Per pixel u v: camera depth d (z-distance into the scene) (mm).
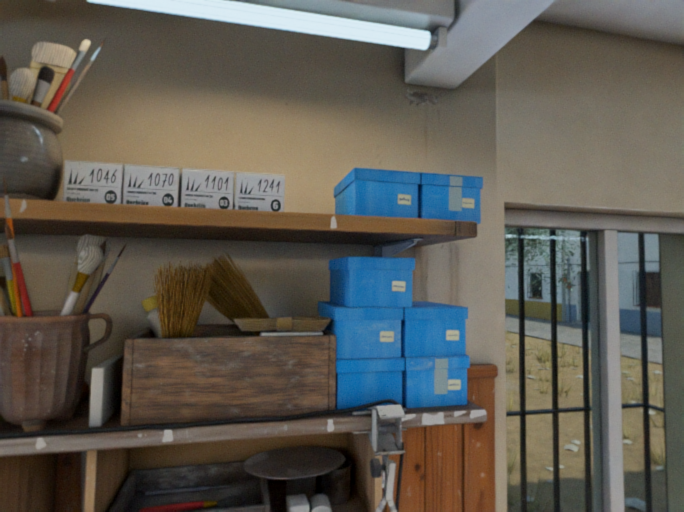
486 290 1015
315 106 944
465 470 964
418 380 720
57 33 834
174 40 883
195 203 666
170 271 627
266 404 657
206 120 889
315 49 951
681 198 1165
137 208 605
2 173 575
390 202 722
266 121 917
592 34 1127
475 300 1007
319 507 699
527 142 1063
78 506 787
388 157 977
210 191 672
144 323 840
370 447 742
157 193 654
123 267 837
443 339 735
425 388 722
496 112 1048
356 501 778
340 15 723
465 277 1004
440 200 743
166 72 876
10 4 818
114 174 642
